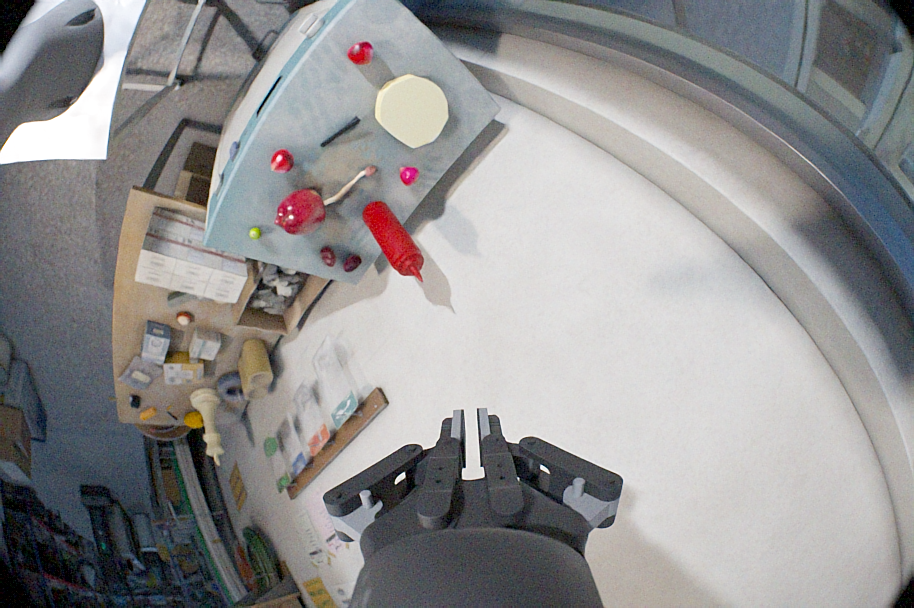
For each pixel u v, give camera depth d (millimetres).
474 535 67
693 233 419
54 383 894
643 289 458
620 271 484
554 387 517
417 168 582
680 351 411
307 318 990
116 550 1443
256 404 1179
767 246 278
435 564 58
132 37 184
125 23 150
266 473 1079
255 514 1149
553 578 55
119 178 779
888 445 116
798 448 265
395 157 538
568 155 563
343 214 568
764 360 330
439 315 677
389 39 365
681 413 394
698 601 279
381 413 731
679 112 331
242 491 1249
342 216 570
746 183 276
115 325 582
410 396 688
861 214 149
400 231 533
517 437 537
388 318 764
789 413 289
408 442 672
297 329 1021
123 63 205
